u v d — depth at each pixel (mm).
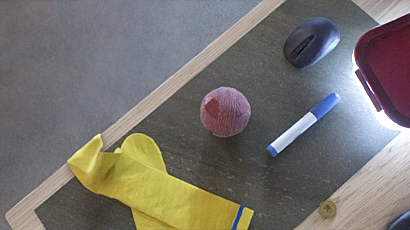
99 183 577
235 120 521
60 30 1557
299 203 536
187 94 604
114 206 569
